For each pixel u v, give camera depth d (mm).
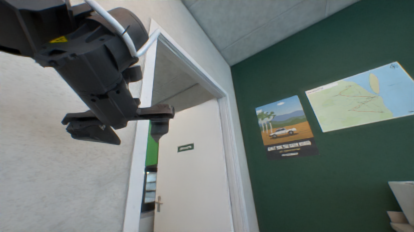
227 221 1104
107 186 422
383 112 1035
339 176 1073
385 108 1036
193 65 1097
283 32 1584
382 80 1086
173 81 2244
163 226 1417
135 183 480
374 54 1158
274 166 1342
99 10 146
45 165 332
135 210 457
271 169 1350
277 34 1602
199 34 1384
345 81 1215
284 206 1213
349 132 1111
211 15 1374
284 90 1490
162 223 1434
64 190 347
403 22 1112
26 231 287
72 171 368
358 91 1148
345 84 1209
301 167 1222
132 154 505
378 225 908
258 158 1446
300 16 1434
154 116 237
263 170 1387
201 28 1479
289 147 1315
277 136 1400
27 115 331
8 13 117
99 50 142
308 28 1531
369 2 1279
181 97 2467
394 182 835
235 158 1266
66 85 407
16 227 279
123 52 167
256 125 1556
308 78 1390
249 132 1579
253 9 1347
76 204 357
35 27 132
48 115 360
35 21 129
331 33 1387
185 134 1624
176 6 1136
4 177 283
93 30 161
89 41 147
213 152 1353
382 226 899
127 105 201
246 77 1810
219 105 1535
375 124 1043
